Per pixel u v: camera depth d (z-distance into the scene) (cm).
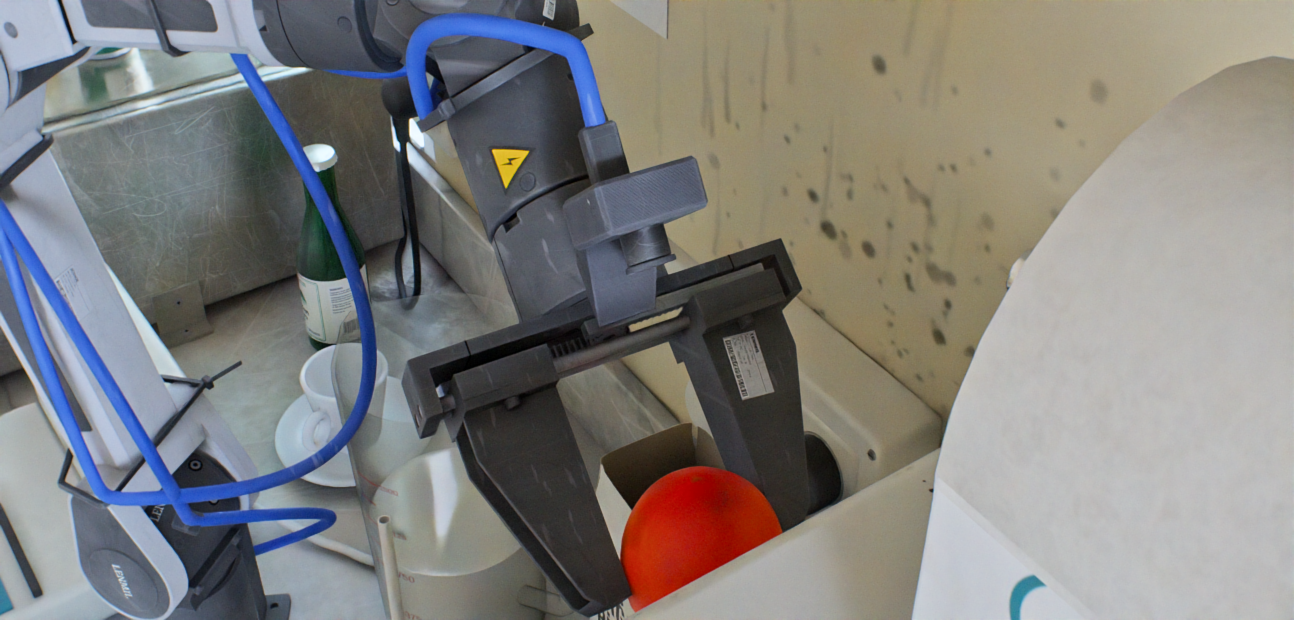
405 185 103.7
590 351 45.7
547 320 45.1
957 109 57.6
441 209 113.0
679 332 48.1
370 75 59.9
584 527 43.0
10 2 54.5
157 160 101.8
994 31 54.3
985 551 23.4
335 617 85.6
